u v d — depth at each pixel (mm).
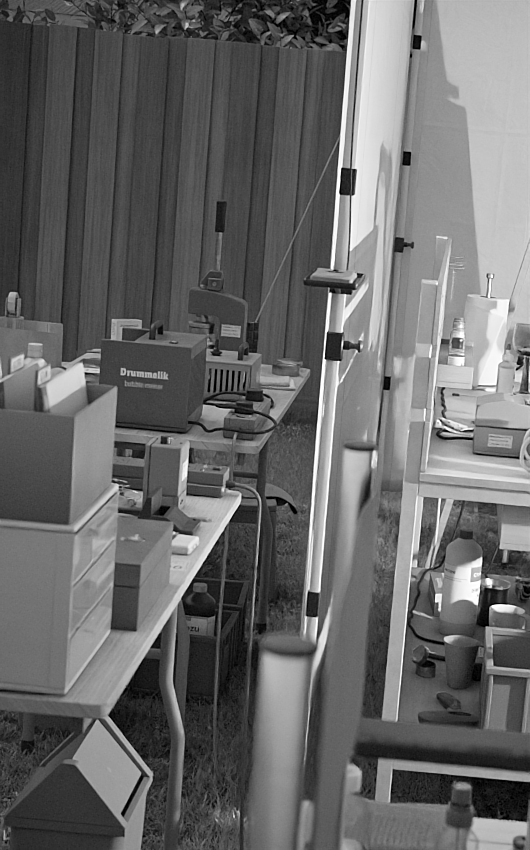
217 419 3868
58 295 8090
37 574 1963
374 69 4069
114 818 2822
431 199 6210
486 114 6154
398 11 4969
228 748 3874
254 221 8021
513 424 3605
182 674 3756
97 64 7906
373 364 5508
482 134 6166
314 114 7931
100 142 7965
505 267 6243
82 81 7933
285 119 7926
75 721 2028
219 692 4249
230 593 4712
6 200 8021
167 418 3650
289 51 7874
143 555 2293
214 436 3663
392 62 4904
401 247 6200
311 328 8085
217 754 3893
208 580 4701
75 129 7971
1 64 7930
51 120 7954
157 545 2367
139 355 3628
